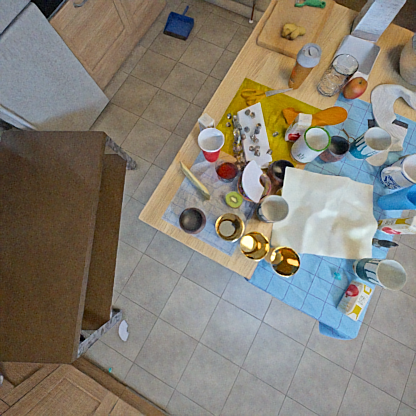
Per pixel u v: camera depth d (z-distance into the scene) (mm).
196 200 591
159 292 1246
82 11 1123
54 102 1135
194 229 562
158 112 1504
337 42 695
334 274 533
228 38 1628
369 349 1158
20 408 773
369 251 547
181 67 1581
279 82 668
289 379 1136
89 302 1090
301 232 539
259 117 580
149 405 1109
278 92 650
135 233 1324
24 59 923
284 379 1137
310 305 525
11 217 909
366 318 1191
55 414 817
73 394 920
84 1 1069
